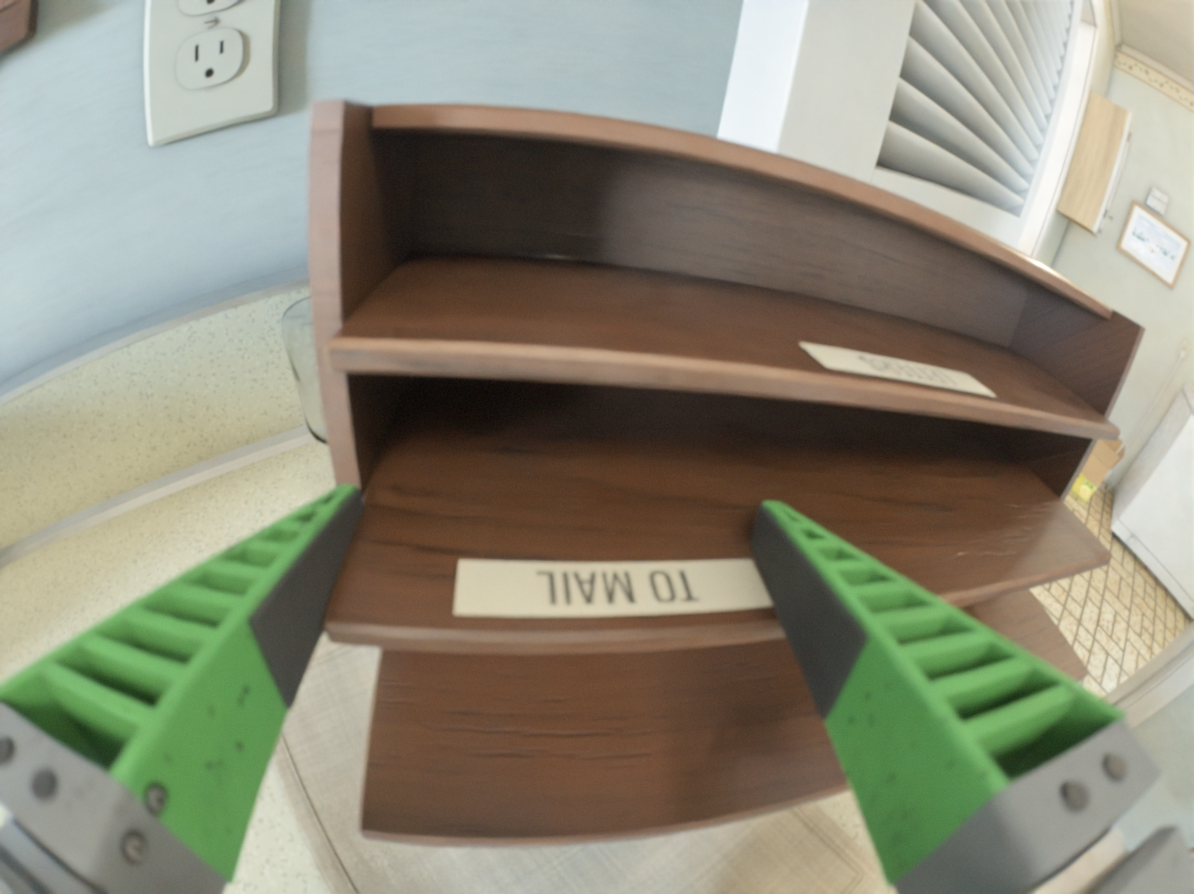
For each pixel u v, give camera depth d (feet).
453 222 0.432
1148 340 5.359
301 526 0.258
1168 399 5.238
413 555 0.303
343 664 0.593
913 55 0.684
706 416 0.522
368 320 0.275
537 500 0.369
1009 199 1.748
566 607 0.288
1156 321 5.106
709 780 0.323
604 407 0.505
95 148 0.390
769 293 0.487
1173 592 4.473
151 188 0.507
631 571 0.320
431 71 0.692
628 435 0.466
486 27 0.685
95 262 0.497
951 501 0.455
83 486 0.611
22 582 0.485
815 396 0.310
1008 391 0.388
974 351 0.499
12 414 0.437
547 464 0.409
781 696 0.394
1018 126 1.290
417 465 0.380
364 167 0.264
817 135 0.651
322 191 0.228
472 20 0.662
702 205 0.457
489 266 0.411
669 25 0.862
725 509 0.393
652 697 0.383
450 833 0.262
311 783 0.460
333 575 0.272
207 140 0.529
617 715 0.365
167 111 0.437
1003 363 0.492
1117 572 4.977
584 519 0.359
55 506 0.573
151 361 0.621
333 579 0.272
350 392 0.305
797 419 0.553
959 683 0.166
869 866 0.448
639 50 0.875
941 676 0.197
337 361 0.250
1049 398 0.416
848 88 0.620
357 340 0.249
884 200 0.322
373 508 0.331
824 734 0.362
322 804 0.444
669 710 0.374
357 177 0.256
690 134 0.287
